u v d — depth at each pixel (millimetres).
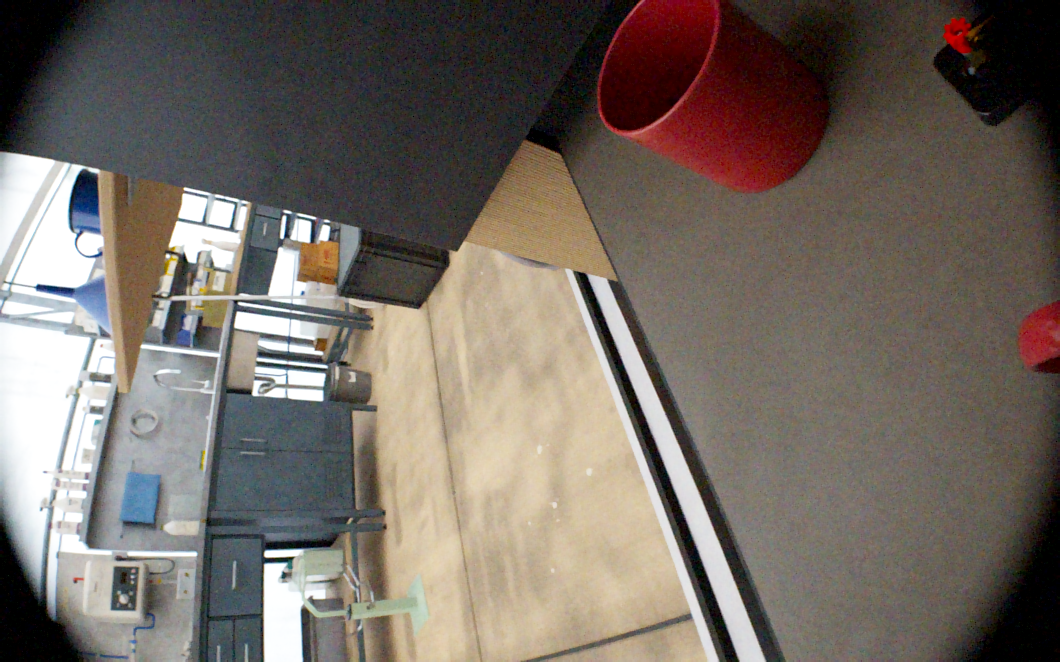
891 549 193
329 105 332
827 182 243
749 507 254
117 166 321
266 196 376
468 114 363
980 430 172
